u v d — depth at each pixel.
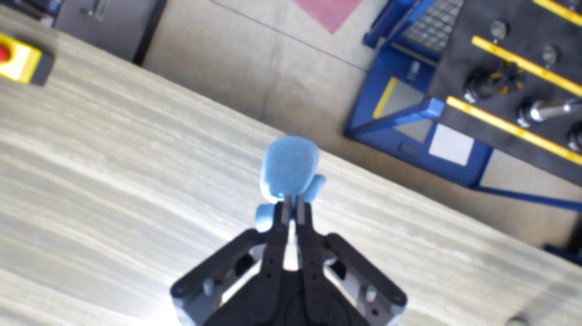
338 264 0.163
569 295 0.603
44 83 0.499
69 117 0.508
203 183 0.532
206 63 1.282
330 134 1.341
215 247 0.538
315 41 1.318
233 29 1.286
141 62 1.249
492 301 0.589
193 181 0.530
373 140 1.209
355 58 1.337
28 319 0.515
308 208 0.191
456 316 0.584
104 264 0.522
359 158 1.357
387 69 1.202
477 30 0.529
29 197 0.507
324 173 0.550
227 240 0.539
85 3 0.842
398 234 0.567
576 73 0.549
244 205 0.539
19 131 0.502
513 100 0.540
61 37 0.501
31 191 0.507
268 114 1.313
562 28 0.543
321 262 0.134
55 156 0.508
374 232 0.563
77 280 0.520
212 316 0.111
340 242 0.155
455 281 0.581
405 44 1.227
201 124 0.527
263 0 1.292
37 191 0.508
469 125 0.535
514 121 0.542
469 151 1.245
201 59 1.279
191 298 0.121
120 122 0.515
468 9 0.526
